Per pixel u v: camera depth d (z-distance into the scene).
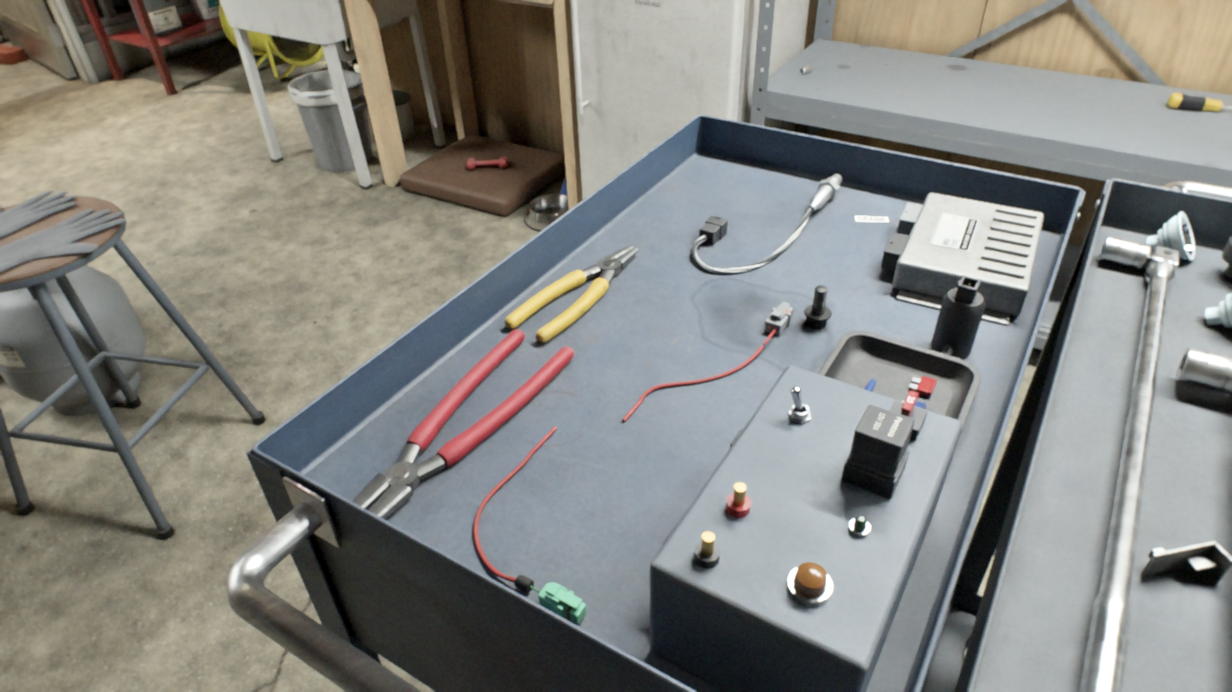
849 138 2.411
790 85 1.971
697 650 0.444
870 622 0.393
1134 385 0.631
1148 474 0.575
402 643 0.615
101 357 1.802
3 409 1.980
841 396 0.526
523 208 2.747
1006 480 1.116
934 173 0.897
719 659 0.437
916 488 0.461
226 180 3.004
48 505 1.720
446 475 0.596
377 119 2.749
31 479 1.784
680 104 2.052
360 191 2.893
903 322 0.732
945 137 1.781
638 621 0.493
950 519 0.548
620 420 0.639
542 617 0.447
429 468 0.589
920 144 1.819
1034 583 0.505
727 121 1.001
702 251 0.844
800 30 2.233
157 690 1.371
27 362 1.781
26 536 1.653
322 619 0.676
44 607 1.513
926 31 2.136
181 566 1.579
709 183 0.971
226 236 2.655
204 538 1.634
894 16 2.159
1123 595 0.475
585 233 0.860
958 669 1.208
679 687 0.406
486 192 2.699
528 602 0.449
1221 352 0.683
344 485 0.592
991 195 0.876
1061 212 0.846
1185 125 1.702
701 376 0.679
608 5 2.010
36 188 3.001
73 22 3.790
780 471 0.475
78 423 1.929
